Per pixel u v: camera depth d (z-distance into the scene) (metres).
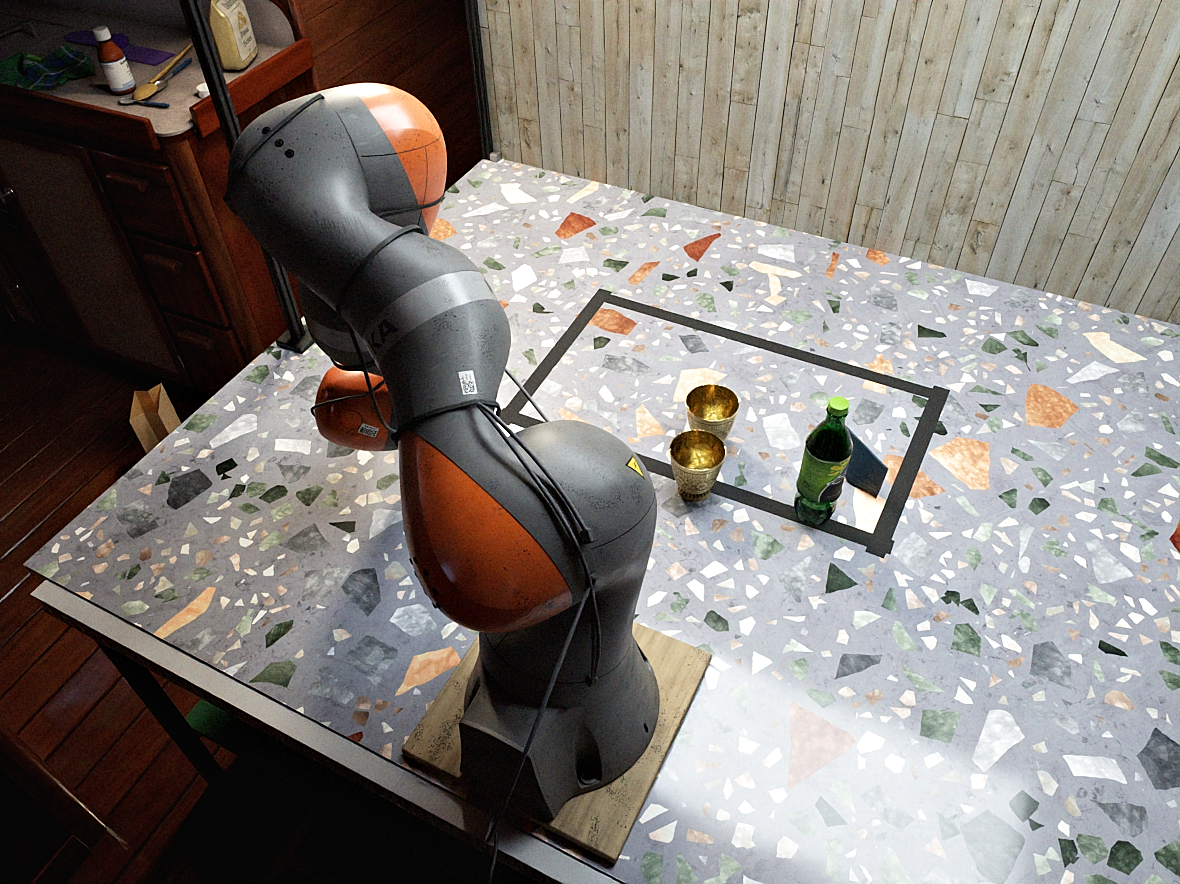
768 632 1.204
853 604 1.231
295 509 1.374
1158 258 1.558
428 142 0.911
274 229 0.849
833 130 1.679
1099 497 1.348
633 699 1.035
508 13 1.831
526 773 0.962
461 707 1.124
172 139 1.938
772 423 1.474
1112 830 1.014
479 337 0.836
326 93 0.881
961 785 1.054
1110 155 1.486
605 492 0.804
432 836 1.575
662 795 1.057
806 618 1.217
